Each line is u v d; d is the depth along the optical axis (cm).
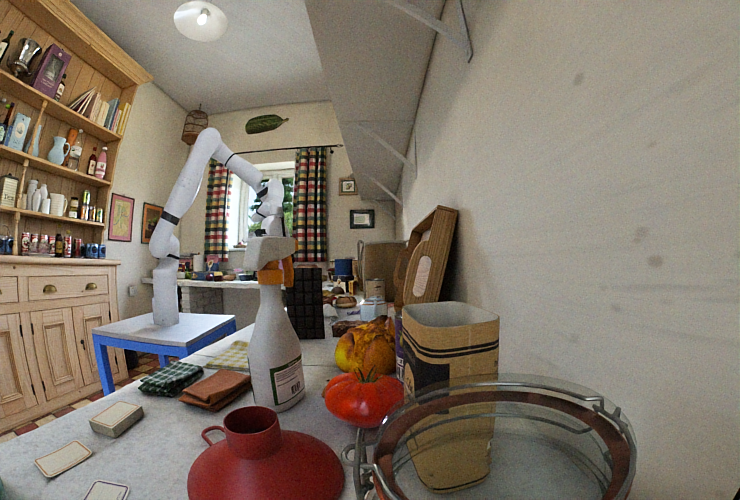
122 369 124.6
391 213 277.6
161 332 61.6
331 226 271.7
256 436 14.5
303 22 164.2
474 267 45.6
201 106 250.0
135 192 183.7
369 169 181.0
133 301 175.7
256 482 12.5
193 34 117.1
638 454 9.8
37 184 76.7
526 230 28.1
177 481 11.9
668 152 10.4
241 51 181.8
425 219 69.7
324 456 18.0
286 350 29.3
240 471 12.8
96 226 132.5
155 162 209.3
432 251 53.4
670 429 8.3
